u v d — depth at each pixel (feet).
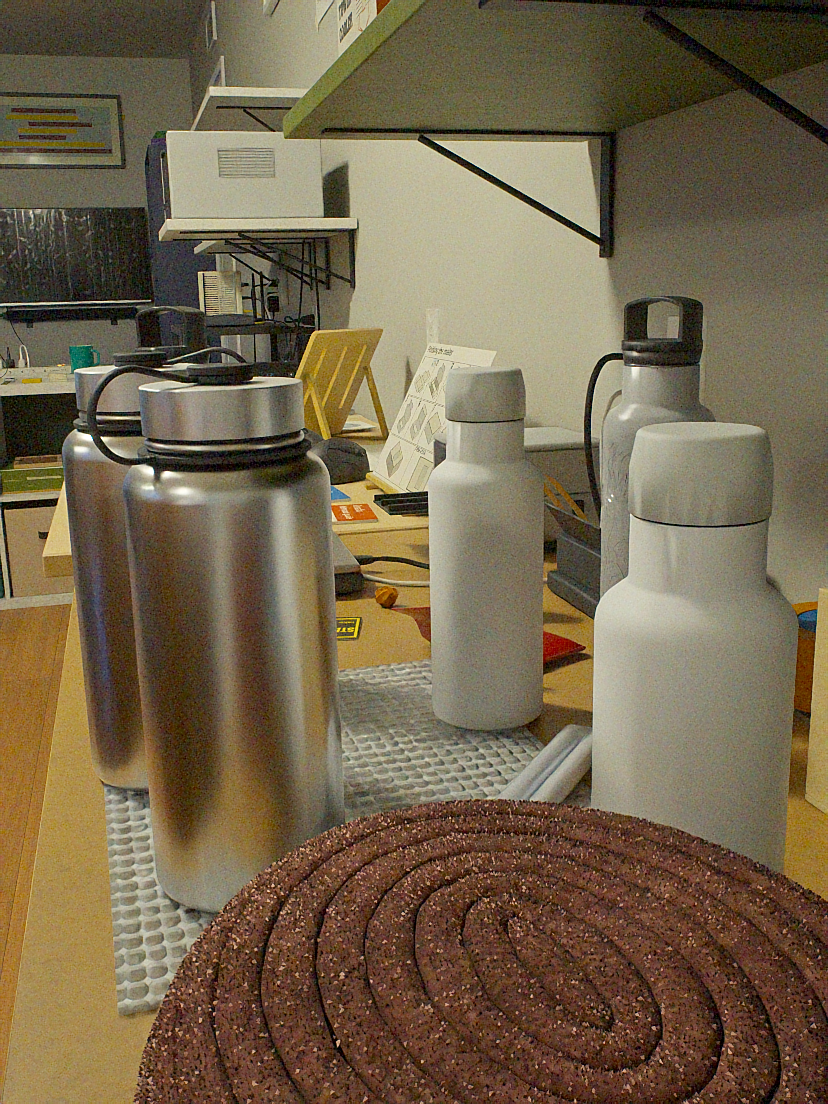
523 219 4.785
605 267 4.027
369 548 3.954
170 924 1.606
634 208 3.766
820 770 1.894
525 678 2.257
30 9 17.483
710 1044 0.657
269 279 11.741
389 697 2.464
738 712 1.218
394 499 3.857
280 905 0.832
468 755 2.146
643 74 2.807
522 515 2.173
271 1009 0.710
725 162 3.189
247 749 1.534
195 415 1.459
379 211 7.321
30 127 20.962
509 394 2.148
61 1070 1.305
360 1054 0.662
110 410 1.875
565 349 4.451
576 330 4.329
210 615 1.487
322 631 1.580
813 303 2.840
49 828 1.908
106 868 1.769
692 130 3.353
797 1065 0.641
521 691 2.257
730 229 3.193
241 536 1.466
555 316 4.525
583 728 2.152
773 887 0.835
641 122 3.666
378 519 4.459
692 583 1.227
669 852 0.888
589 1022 0.683
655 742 1.246
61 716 2.423
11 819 7.335
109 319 22.112
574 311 4.332
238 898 0.860
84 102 21.111
